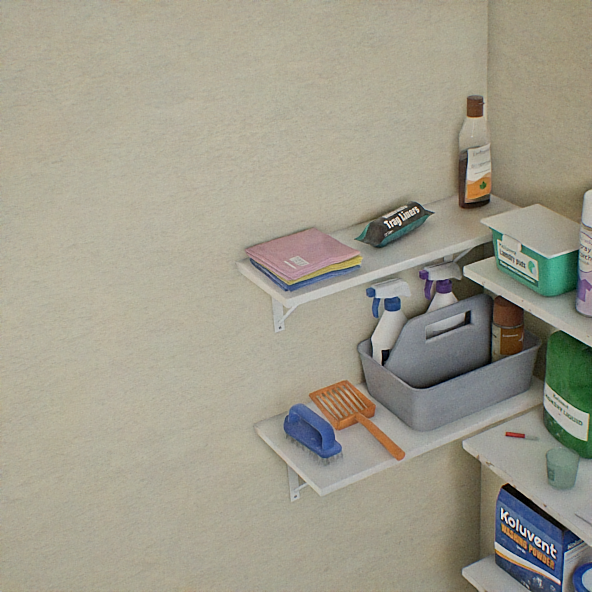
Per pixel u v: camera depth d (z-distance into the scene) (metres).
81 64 1.686
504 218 1.825
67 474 1.976
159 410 2.028
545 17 1.926
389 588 2.592
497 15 2.040
